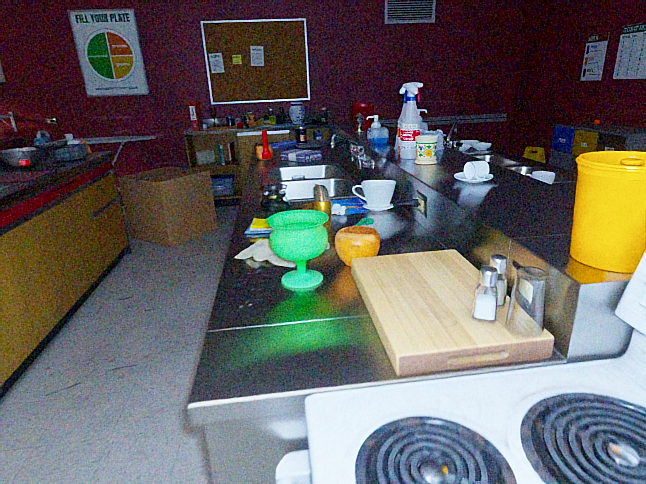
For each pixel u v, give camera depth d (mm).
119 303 2998
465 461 546
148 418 1940
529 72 5305
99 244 3240
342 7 5040
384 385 712
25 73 4869
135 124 5202
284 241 992
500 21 5315
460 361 733
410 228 1434
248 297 1014
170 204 3932
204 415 688
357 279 1024
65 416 1973
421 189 1431
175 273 3446
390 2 5076
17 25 4700
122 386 2157
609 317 722
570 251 803
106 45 4863
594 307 711
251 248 1305
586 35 4308
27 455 1768
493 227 967
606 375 705
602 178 693
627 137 3425
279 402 698
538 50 5093
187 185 4062
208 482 1614
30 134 5096
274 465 745
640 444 563
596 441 565
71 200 2862
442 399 668
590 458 541
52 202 2653
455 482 516
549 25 4858
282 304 975
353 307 949
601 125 4032
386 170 1871
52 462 1730
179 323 2712
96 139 4823
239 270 1164
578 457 542
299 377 731
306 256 1004
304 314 929
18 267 2236
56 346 2521
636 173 657
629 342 747
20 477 1668
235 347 822
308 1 4974
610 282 697
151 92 5101
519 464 550
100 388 2149
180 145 5353
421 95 5509
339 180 2207
